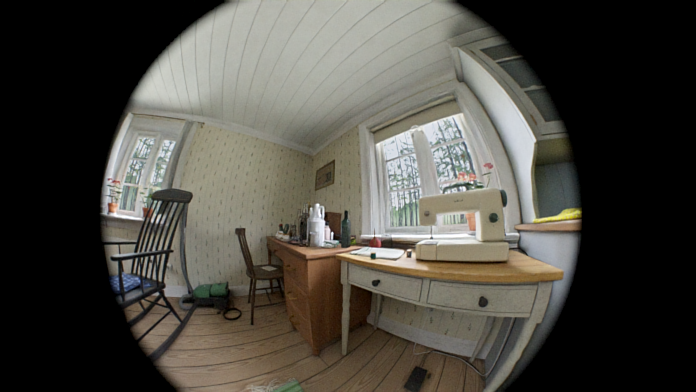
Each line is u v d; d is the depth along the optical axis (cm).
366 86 78.4
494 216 23.4
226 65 35.3
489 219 25.5
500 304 12.9
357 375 36.3
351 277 55.5
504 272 14.4
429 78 54.9
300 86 77.0
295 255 66.7
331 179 146.9
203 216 87.9
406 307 68.8
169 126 45.2
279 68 55.3
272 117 109.8
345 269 58.8
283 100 89.7
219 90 53.8
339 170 138.7
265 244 136.4
